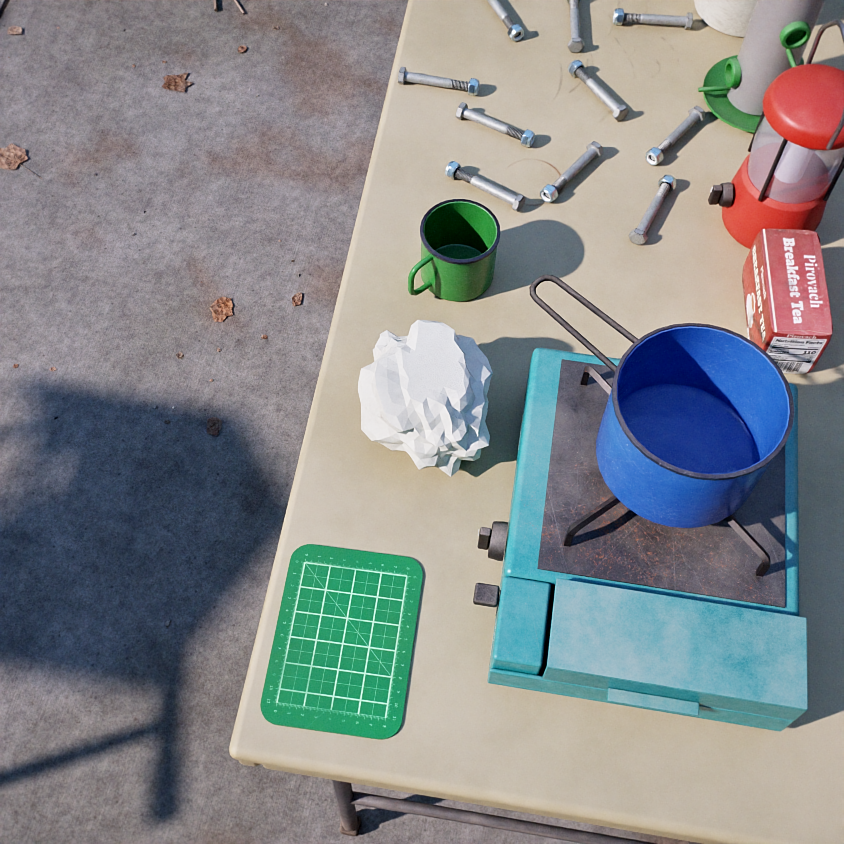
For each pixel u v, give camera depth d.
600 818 1.010
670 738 1.041
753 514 1.069
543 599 1.026
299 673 1.062
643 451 0.937
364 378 1.139
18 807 1.693
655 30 1.496
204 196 2.273
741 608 1.010
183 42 2.483
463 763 1.027
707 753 1.035
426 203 1.346
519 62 1.463
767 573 1.040
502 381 1.226
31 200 2.259
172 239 2.218
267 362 2.083
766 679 0.979
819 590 1.115
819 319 1.179
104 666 1.799
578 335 1.010
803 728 1.048
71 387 2.049
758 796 1.017
